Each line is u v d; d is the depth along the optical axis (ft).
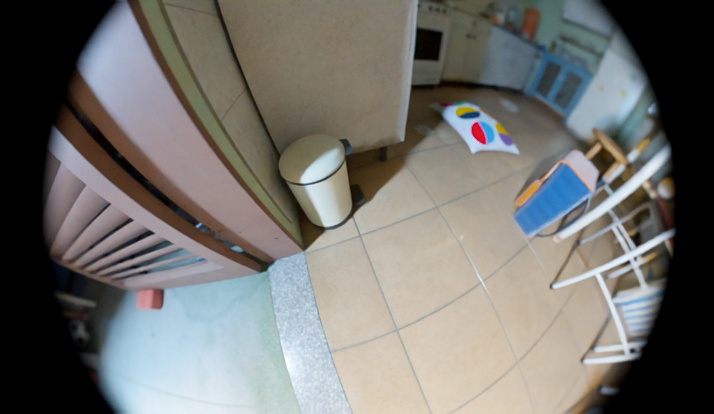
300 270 1.687
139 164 0.409
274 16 0.678
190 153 0.546
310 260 1.749
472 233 1.779
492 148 2.339
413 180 2.299
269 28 0.738
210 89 0.553
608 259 1.043
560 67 3.254
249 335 1.274
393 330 1.311
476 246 1.682
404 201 2.107
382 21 0.918
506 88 6.074
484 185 2.186
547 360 0.748
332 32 0.920
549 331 0.929
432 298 1.437
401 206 2.067
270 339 1.269
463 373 0.966
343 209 1.770
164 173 0.527
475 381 0.889
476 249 1.662
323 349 1.231
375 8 0.813
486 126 2.325
